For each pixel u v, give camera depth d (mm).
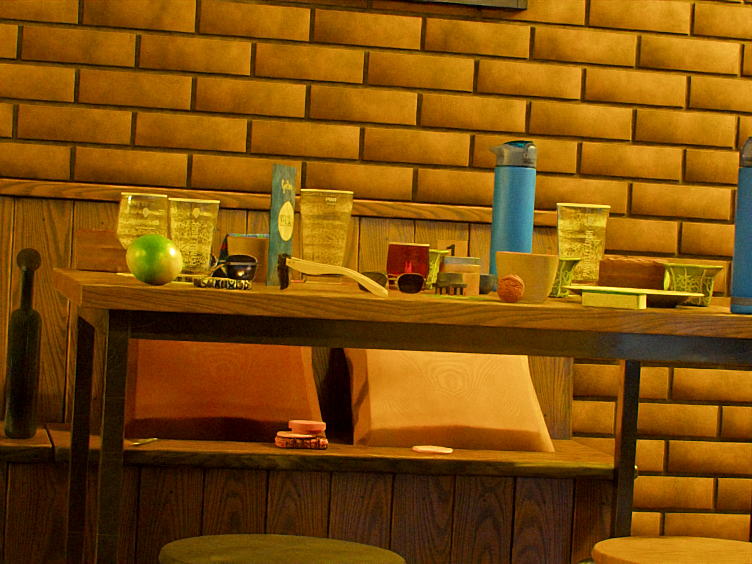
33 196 3645
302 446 3415
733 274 2786
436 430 3544
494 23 3885
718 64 3982
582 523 3462
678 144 3976
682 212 3977
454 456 3434
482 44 3876
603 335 2713
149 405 3450
